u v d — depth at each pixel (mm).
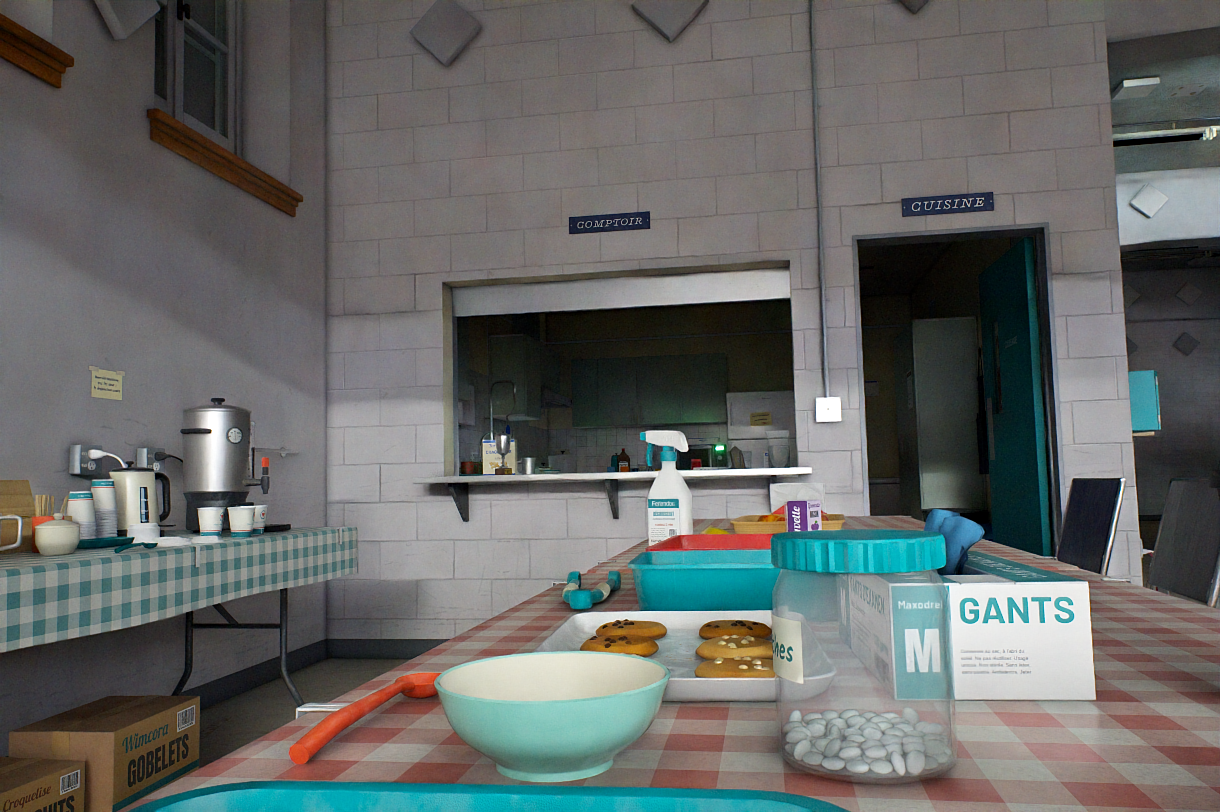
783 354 9356
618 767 466
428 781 452
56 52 2995
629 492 4535
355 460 4790
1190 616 895
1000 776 440
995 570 657
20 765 2327
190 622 3219
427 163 4842
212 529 2751
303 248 4658
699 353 9502
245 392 4090
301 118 4689
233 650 3929
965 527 663
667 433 1778
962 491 6359
